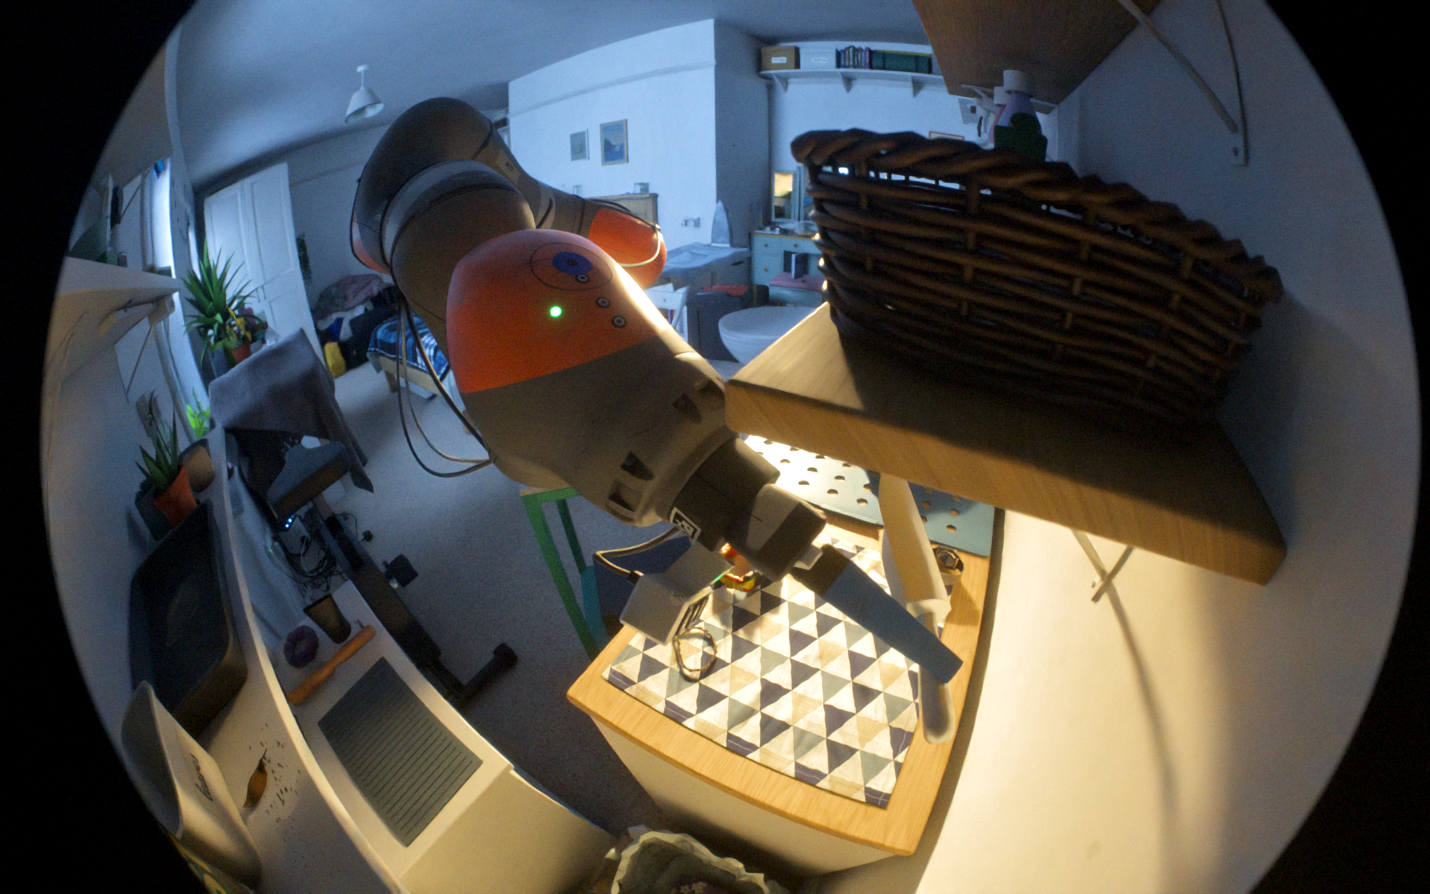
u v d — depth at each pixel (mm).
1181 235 71
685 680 464
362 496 1972
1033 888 112
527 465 275
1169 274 83
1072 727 195
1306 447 60
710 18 2308
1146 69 160
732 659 487
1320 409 51
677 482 223
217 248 1761
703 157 2999
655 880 734
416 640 1059
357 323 3481
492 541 1776
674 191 3258
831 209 148
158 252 562
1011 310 123
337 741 375
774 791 352
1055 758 193
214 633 171
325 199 3021
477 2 1337
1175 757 83
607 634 1200
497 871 425
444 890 313
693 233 3327
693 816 664
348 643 498
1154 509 95
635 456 215
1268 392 91
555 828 566
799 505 188
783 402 147
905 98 2806
